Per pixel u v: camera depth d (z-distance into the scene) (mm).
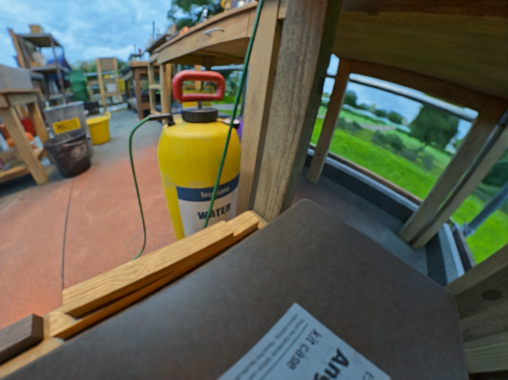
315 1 145
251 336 104
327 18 152
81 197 695
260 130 455
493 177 12790
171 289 127
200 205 391
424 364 72
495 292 126
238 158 397
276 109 273
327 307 126
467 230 491
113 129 1762
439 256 455
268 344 99
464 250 420
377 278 150
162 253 238
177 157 323
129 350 79
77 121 867
